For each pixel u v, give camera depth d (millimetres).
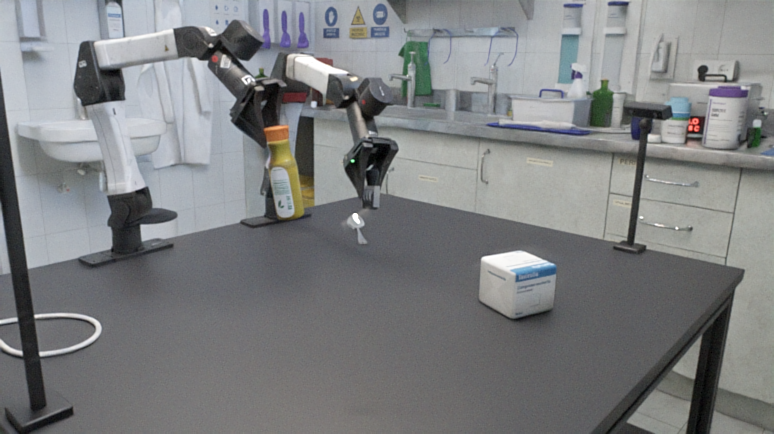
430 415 771
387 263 1343
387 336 988
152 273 1253
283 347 944
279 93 1214
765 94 2264
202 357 908
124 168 1295
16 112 2721
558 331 1019
